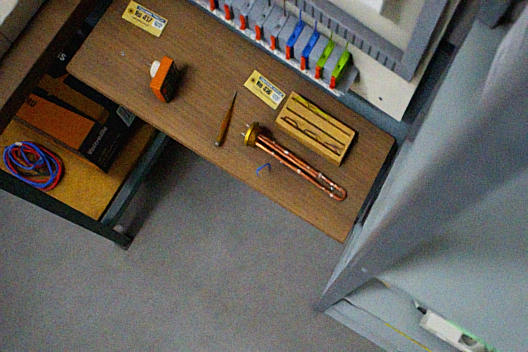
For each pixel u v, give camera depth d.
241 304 1.754
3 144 1.467
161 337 1.681
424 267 0.522
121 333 1.656
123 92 0.942
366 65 0.794
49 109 1.321
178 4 0.992
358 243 0.902
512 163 0.174
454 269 0.528
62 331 1.620
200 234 1.761
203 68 0.983
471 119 0.179
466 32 0.613
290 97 0.981
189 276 1.731
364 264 0.491
